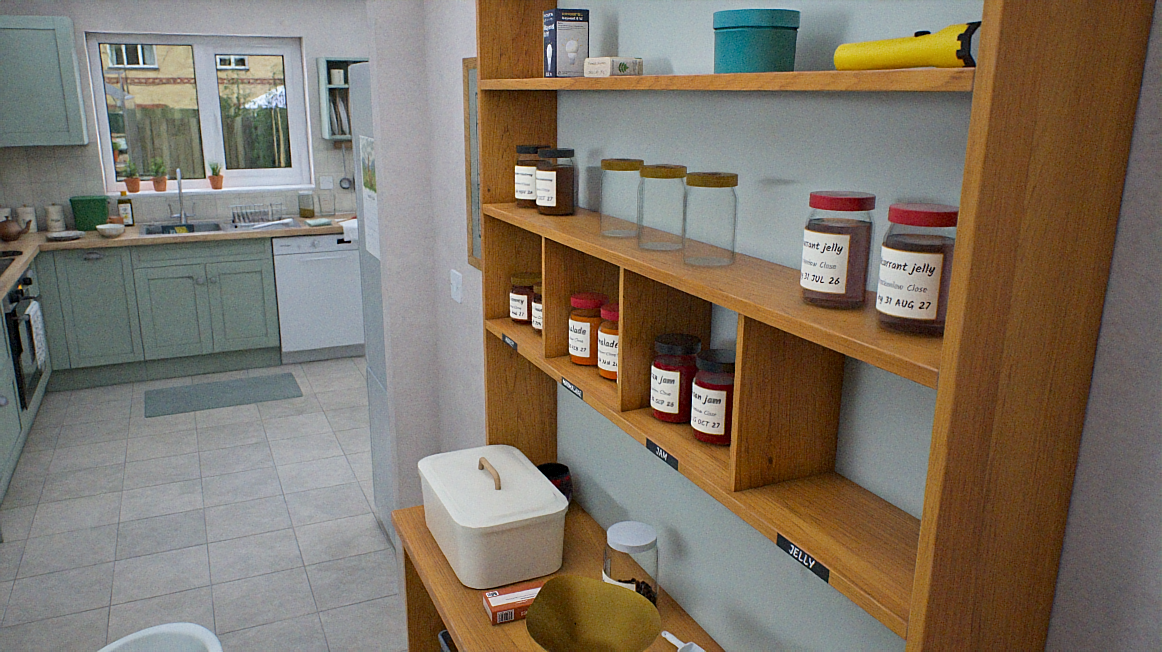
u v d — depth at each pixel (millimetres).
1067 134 687
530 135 1752
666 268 1123
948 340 704
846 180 1024
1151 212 714
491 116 1709
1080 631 814
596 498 1786
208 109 5824
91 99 5380
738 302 968
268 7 5662
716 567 1383
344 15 5863
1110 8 672
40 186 5373
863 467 1049
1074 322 746
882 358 774
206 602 3087
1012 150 666
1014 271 699
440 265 2723
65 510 3754
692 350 1220
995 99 646
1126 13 681
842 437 1077
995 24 634
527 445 1923
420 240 2760
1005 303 704
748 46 980
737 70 992
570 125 1711
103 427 4675
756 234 1195
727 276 1076
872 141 979
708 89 979
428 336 2849
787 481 1066
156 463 4229
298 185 6105
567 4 1666
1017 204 682
